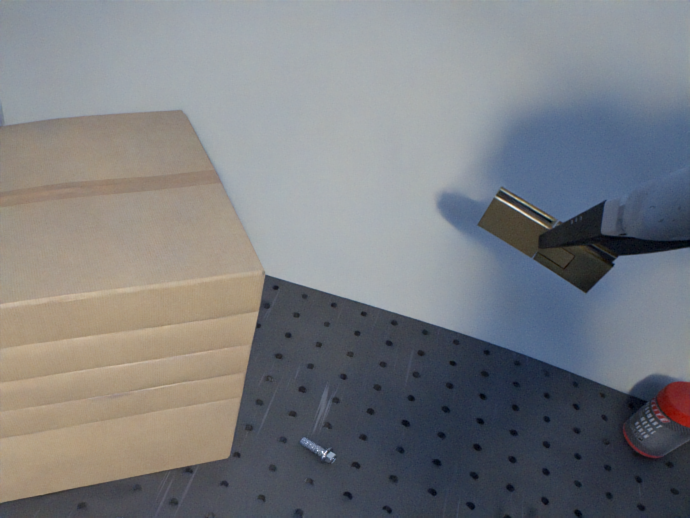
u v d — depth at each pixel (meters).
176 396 0.583
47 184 0.525
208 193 0.533
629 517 0.705
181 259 0.473
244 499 0.692
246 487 0.702
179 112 0.626
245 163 0.801
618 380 0.824
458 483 0.723
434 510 0.698
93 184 0.530
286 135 0.745
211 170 0.555
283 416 0.771
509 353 0.867
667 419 0.711
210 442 0.679
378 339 0.867
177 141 0.586
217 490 0.697
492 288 0.802
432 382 0.821
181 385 0.570
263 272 0.477
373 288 0.884
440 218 0.752
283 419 0.768
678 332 0.729
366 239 0.822
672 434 0.717
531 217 0.470
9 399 0.520
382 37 0.599
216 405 0.616
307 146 0.746
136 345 0.503
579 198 0.649
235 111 0.744
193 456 0.698
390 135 0.690
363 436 0.764
